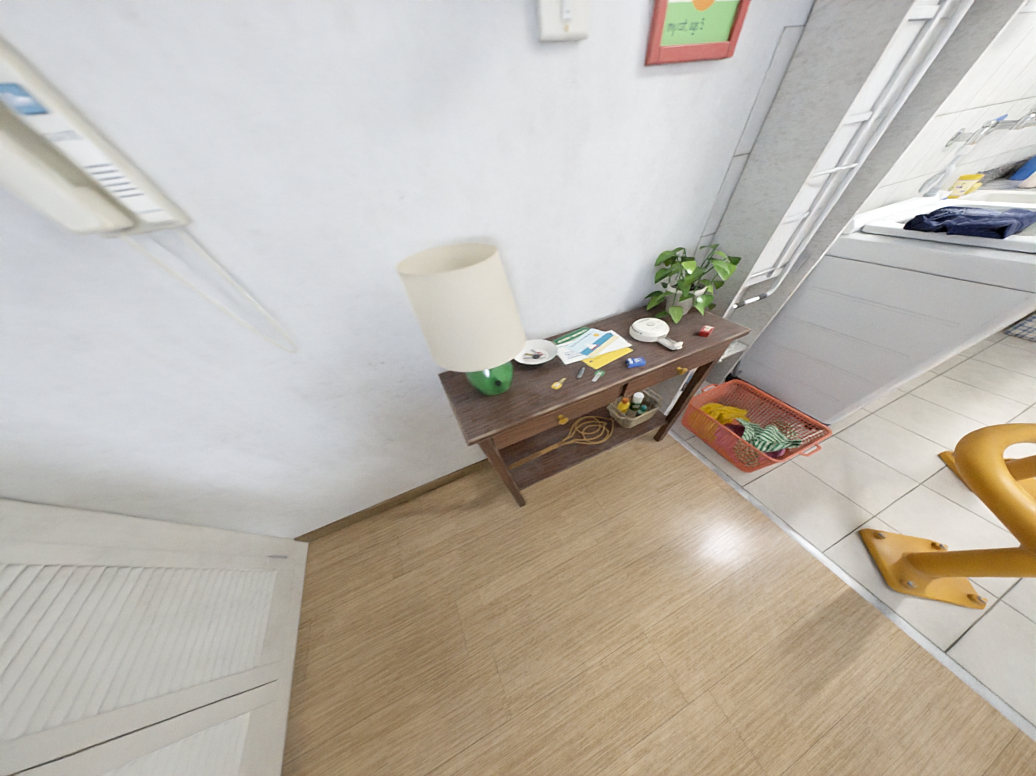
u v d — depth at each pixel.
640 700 0.760
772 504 1.096
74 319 0.404
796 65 0.539
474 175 0.475
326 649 0.916
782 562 0.954
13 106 0.262
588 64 0.430
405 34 0.340
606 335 0.799
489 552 1.081
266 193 0.390
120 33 0.271
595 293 0.805
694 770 0.669
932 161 1.010
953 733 0.667
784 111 0.581
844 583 0.894
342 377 0.663
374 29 0.328
